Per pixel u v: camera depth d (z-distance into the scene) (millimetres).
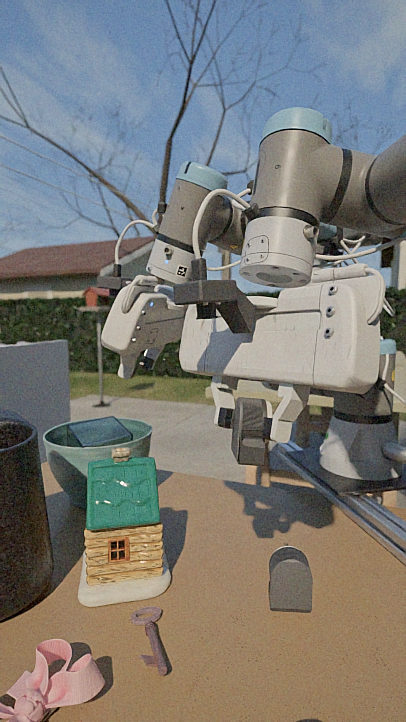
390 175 297
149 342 514
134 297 451
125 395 5289
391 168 294
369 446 609
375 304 272
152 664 315
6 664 329
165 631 363
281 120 340
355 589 418
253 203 341
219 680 314
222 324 378
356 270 287
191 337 408
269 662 330
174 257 495
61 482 578
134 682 313
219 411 370
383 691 304
